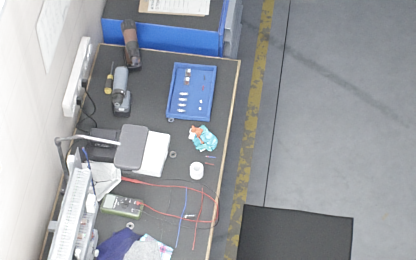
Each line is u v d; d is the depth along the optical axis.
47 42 3.430
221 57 4.462
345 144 5.077
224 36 4.409
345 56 5.425
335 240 4.736
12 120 3.125
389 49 5.459
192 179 3.945
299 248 4.708
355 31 5.534
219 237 4.750
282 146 5.067
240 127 5.136
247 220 4.801
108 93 4.183
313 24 5.562
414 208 4.851
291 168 4.987
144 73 4.263
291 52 5.439
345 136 5.106
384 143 5.082
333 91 5.280
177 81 4.221
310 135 5.109
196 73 4.247
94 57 4.339
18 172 3.282
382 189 4.916
